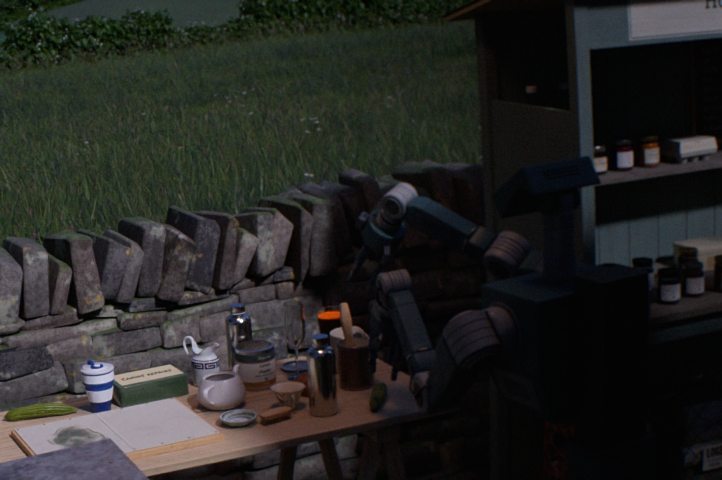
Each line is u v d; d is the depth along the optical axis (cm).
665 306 370.6
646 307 258.4
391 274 318.8
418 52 2698.9
